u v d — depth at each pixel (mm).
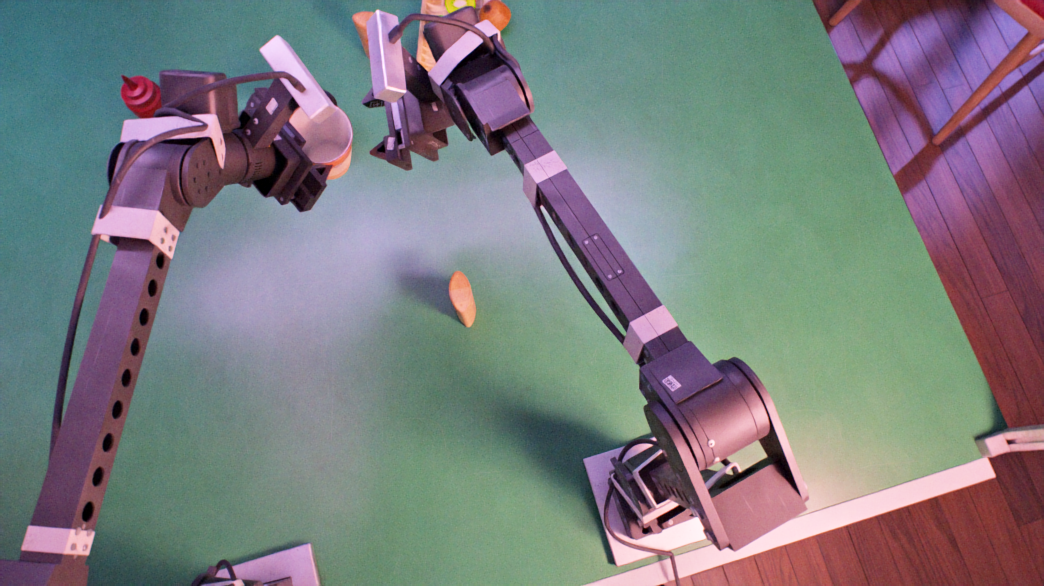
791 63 1289
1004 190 2082
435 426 1131
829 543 1841
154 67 1294
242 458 1120
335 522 1095
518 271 1194
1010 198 2076
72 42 1308
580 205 673
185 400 1143
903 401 1137
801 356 1156
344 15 1319
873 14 2232
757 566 1829
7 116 1271
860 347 1159
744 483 580
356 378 1150
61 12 1324
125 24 1317
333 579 1074
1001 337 1974
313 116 731
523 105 726
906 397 1138
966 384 1143
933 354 1155
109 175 662
